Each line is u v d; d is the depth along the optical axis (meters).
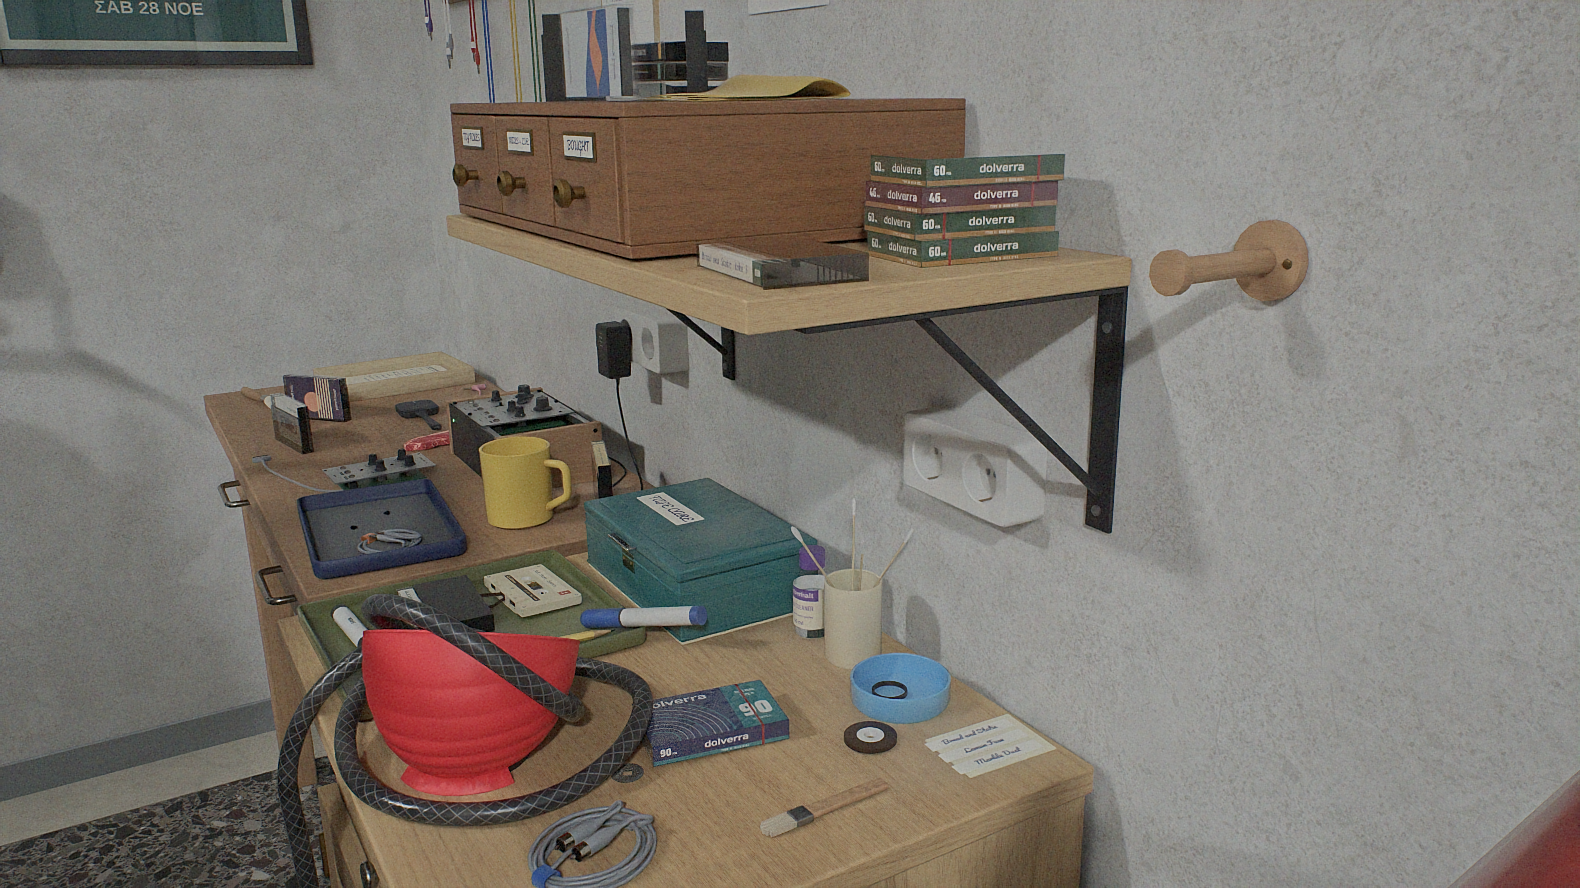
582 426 1.522
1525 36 0.562
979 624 1.004
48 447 2.082
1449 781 0.655
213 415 1.902
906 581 1.089
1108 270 0.782
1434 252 0.616
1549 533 0.588
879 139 0.868
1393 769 0.684
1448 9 0.590
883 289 0.689
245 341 2.210
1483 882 0.214
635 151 0.771
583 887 0.741
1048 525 0.908
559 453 1.514
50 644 2.157
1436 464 0.633
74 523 2.131
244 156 2.137
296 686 2.146
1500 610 0.616
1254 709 0.765
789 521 1.264
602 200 0.808
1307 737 0.733
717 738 0.898
